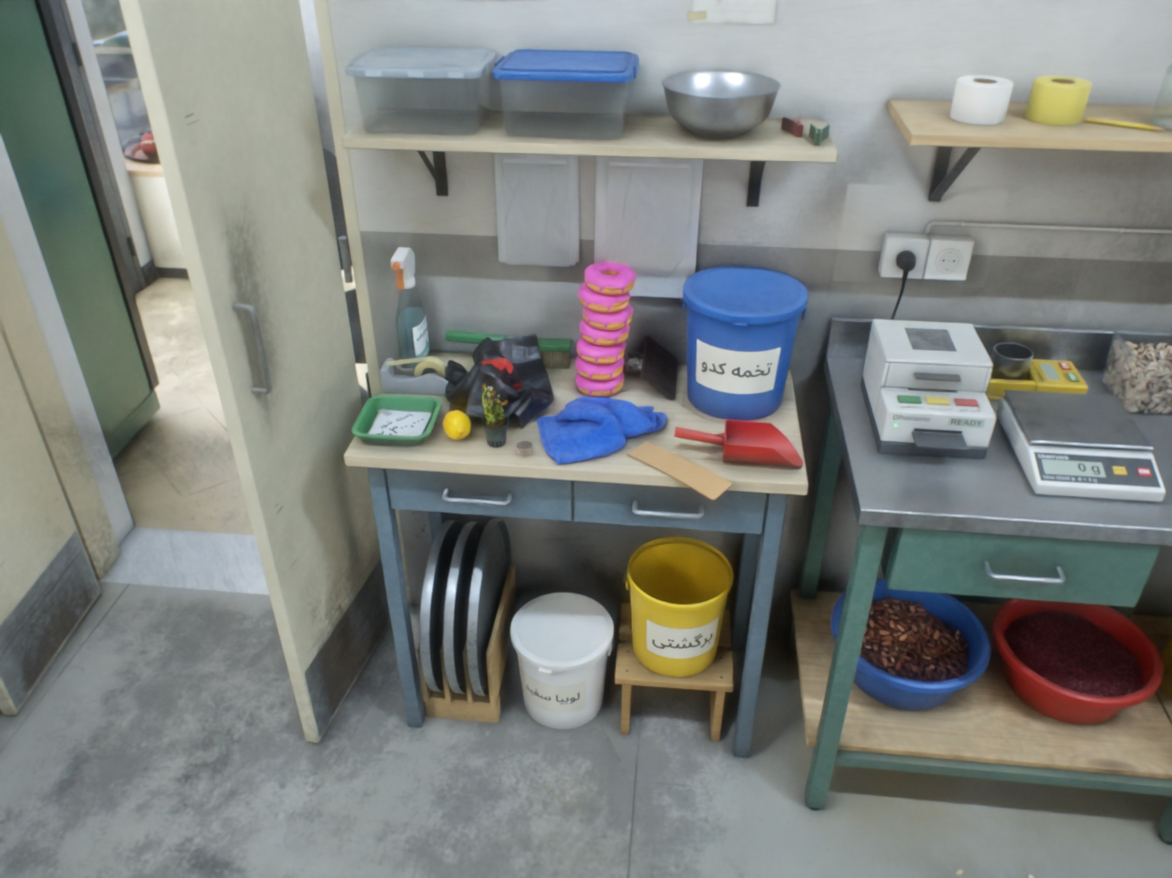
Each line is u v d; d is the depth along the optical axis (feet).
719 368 5.969
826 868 6.385
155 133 4.686
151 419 11.288
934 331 5.848
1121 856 6.452
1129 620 6.856
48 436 7.997
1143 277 6.123
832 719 6.206
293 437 6.238
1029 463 5.326
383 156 6.262
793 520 7.532
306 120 5.864
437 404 6.169
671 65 5.738
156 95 4.570
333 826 6.668
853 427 5.854
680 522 5.971
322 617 7.013
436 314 6.874
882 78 5.641
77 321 9.644
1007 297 6.304
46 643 7.850
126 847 6.536
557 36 5.721
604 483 5.870
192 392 11.824
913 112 5.414
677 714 7.500
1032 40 5.435
